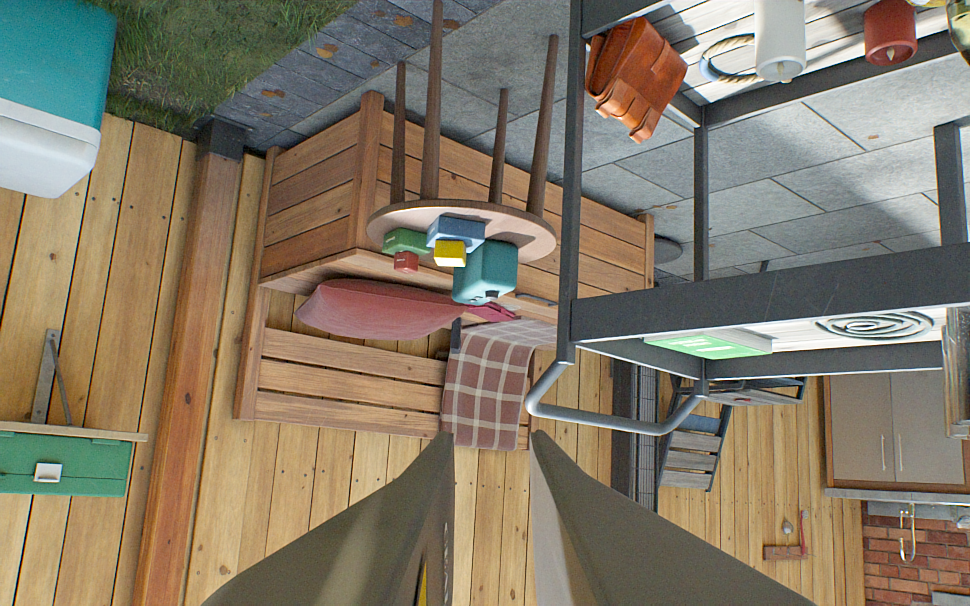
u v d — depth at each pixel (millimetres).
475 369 2841
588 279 2558
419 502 108
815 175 2408
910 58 1277
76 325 2067
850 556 4898
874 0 1179
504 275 1698
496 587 2928
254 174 2447
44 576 1948
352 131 2090
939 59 1249
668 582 83
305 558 90
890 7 1168
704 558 88
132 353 2154
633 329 1069
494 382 2906
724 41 1300
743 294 966
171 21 1789
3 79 1598
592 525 99
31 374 1982
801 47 1130
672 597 79
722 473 4043
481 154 2298
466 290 1772
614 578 84
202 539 2202
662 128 2166
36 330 2002
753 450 4276
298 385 2408
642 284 2754
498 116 1981
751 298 958
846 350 1256
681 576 84
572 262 1167
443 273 2115
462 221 1587
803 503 4578
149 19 1787
